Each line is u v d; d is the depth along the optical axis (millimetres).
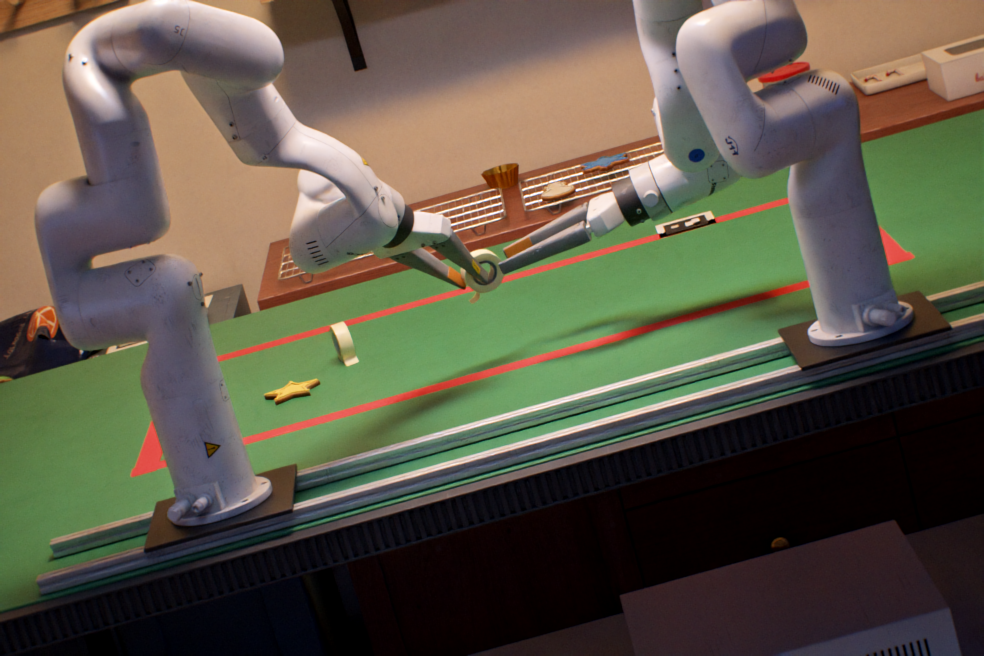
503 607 4481
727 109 2923
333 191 3174
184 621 4456
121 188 2960
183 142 4717
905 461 4432
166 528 3050
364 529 2972
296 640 4463
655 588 3835
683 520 4445
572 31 4690
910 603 3522
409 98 4711
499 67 4702
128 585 2978
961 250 3362
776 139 2913
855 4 4695
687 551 4459
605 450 2975
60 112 4696
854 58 4719
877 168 3928
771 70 2979
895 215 3628
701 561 4464
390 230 3131
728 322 3337
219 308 4612
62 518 3309
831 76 2976
